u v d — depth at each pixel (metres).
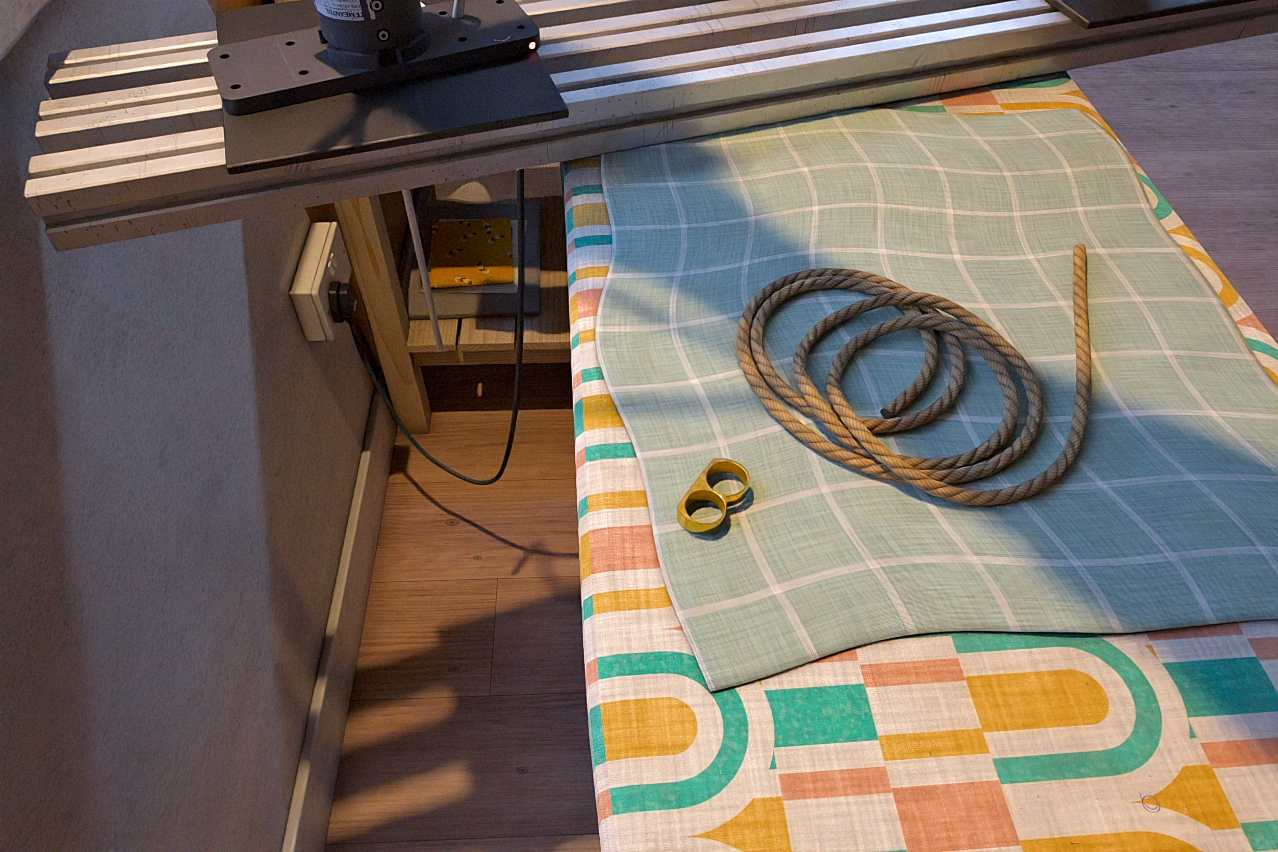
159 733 0.765
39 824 0.603
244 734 0.942
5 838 0.569
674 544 0.390
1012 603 0.372
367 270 1.315
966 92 0.644
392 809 1.180
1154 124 2.291
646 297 0.494
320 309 1.127
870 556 0.387
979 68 0.634
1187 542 0.393
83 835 0.652
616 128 0.578
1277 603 0.373
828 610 0.370
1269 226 2.016
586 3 0.641
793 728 0.339
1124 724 0.341
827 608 0.370
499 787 1.200
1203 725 0.341
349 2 0.519
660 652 0.359
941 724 0.340
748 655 0.356
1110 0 0.637
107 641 0.690
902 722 0.341
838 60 0.592
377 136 0.515
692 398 0.446
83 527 0.662
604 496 0.409
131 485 0.730
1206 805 0.322
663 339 0.474
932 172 0.575
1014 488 0.403
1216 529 0.398
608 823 0.320
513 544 1.450
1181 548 0.391
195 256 0.856
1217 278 0.512
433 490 1.519
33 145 0.614
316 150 0.506
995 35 0.617
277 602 1.045
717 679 0.350
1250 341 0.478
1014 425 0.430
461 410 1.637
